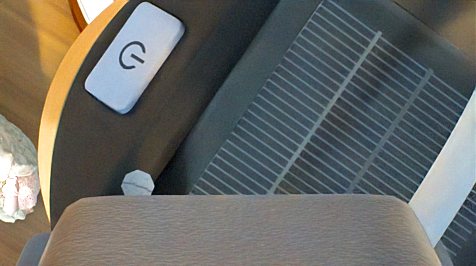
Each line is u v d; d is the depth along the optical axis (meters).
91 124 0.173
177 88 0.168
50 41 0.452
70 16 0.456
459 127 0.139
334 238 0.079
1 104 0.440
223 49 0.169
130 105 0.170
